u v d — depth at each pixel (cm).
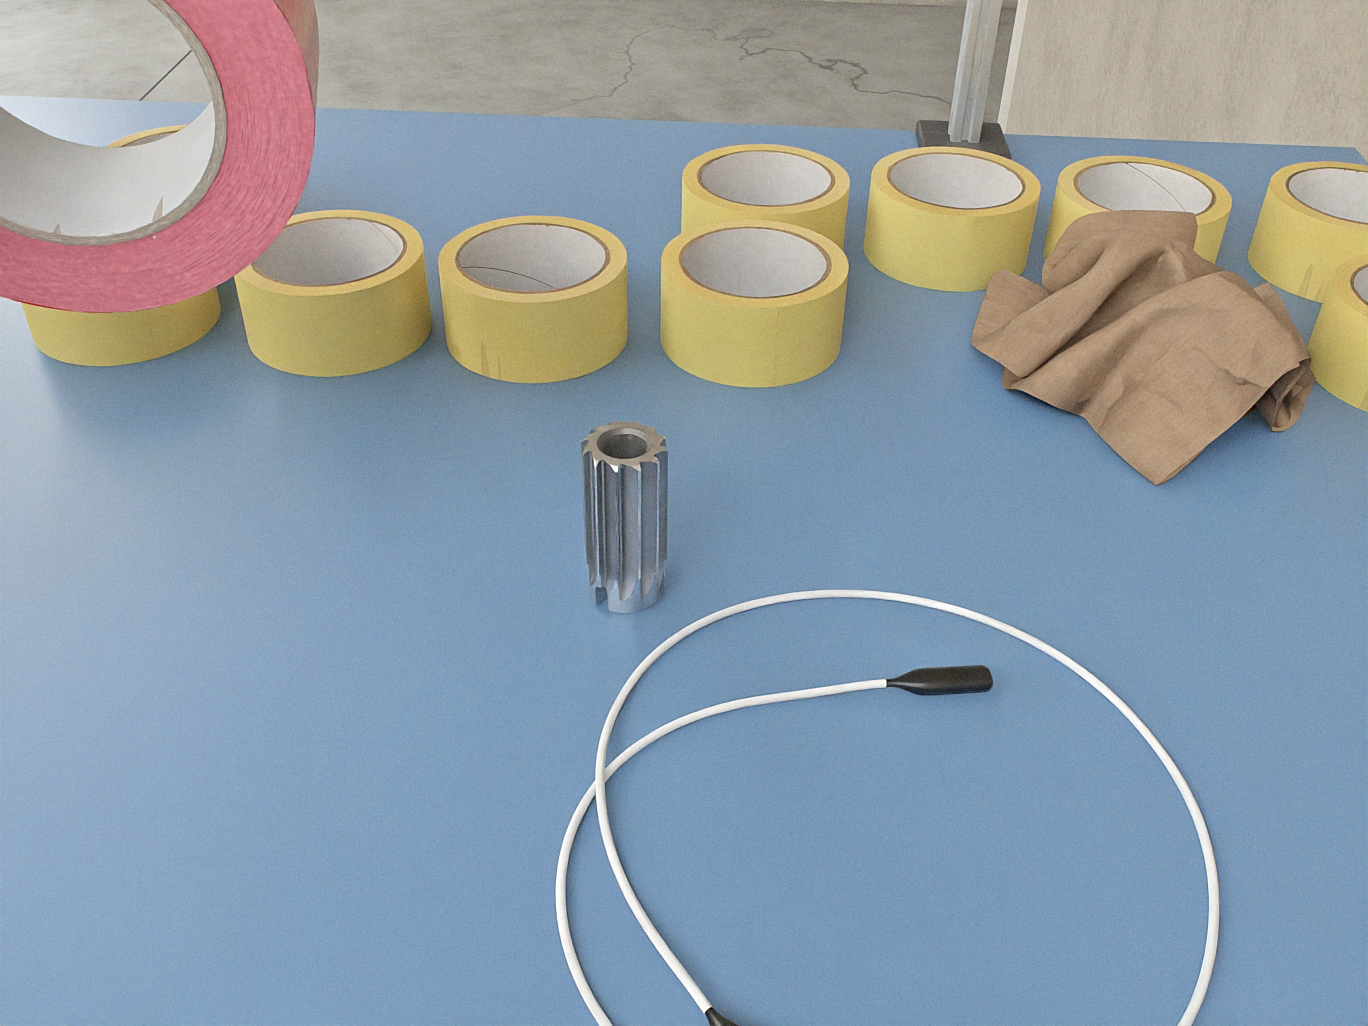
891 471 64.2
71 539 59.1
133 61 331.3
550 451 65.0
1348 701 52.6
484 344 69.0
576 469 63.9
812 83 327.3
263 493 62.0
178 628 54.7
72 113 97.6
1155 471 63.7
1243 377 63.1
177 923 43.7
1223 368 63.9
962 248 76.8
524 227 73.8
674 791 48.4
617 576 54.4
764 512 61.5
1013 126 269.1
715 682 52.8
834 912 44.4
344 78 324.6
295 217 73.9
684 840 46.7
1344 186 82.3
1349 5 119.9
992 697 52.4
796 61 339.5
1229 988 42.4
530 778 48.7
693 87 323.8
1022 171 80.6
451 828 46.9
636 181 90.0
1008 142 96.4
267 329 69.0
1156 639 55.2
